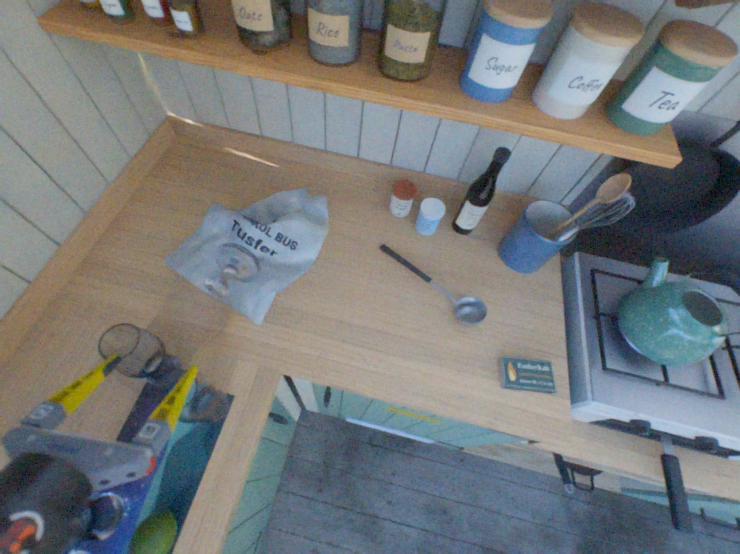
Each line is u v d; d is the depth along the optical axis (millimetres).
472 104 592
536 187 930
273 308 803
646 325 730
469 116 585
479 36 534
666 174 776
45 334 736
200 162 1008
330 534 1317
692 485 831
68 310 765
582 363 786
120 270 821
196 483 626
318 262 873
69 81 710
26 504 216
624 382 754
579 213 783
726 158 702
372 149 950
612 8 514
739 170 703
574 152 818
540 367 760
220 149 1040
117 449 290
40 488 248
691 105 676
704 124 697
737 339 827
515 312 846
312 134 954
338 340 778
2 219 648
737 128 646
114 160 867
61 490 256
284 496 1365
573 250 1103
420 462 1460
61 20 622
